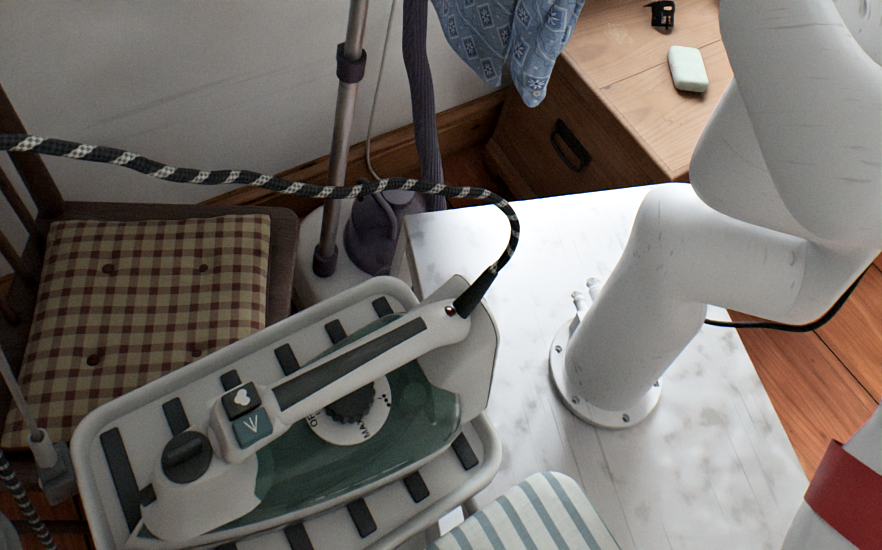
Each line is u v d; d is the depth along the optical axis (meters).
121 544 0.595
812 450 1.609
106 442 0.636
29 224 1.096
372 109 1.617
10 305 1.038
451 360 0.635
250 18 1.292
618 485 0.810
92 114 1.246
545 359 0.889
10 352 1.035
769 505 0.824
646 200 0.706
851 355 1.776
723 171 0.611
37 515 0.617
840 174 0.361
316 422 0.606
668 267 0.670
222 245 1.135
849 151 0.360
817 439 1.626
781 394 1.680
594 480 0.809
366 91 1.610
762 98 0.425
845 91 0.372
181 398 0.673
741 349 0.942
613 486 0.809
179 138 1.396
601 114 1.495
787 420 1.643
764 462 0.854
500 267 0.602
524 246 0.984
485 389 0.660
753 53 0.441
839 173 0.362
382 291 0.770
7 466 0.538
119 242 1.107
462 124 1.878
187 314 1.064
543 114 1.684
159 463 0.522
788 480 0.845
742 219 0.627
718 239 0.665
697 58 1.566
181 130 1.384
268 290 1.136
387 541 0.618
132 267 1.087
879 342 1.812
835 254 0.635
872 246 0.374
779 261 0.664
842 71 0.378
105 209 1.197
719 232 0.667
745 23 0.455
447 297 0.645
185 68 1.288
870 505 0.353
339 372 0.563
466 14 0.998
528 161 1.782
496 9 0.937
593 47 1.579
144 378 0.993
